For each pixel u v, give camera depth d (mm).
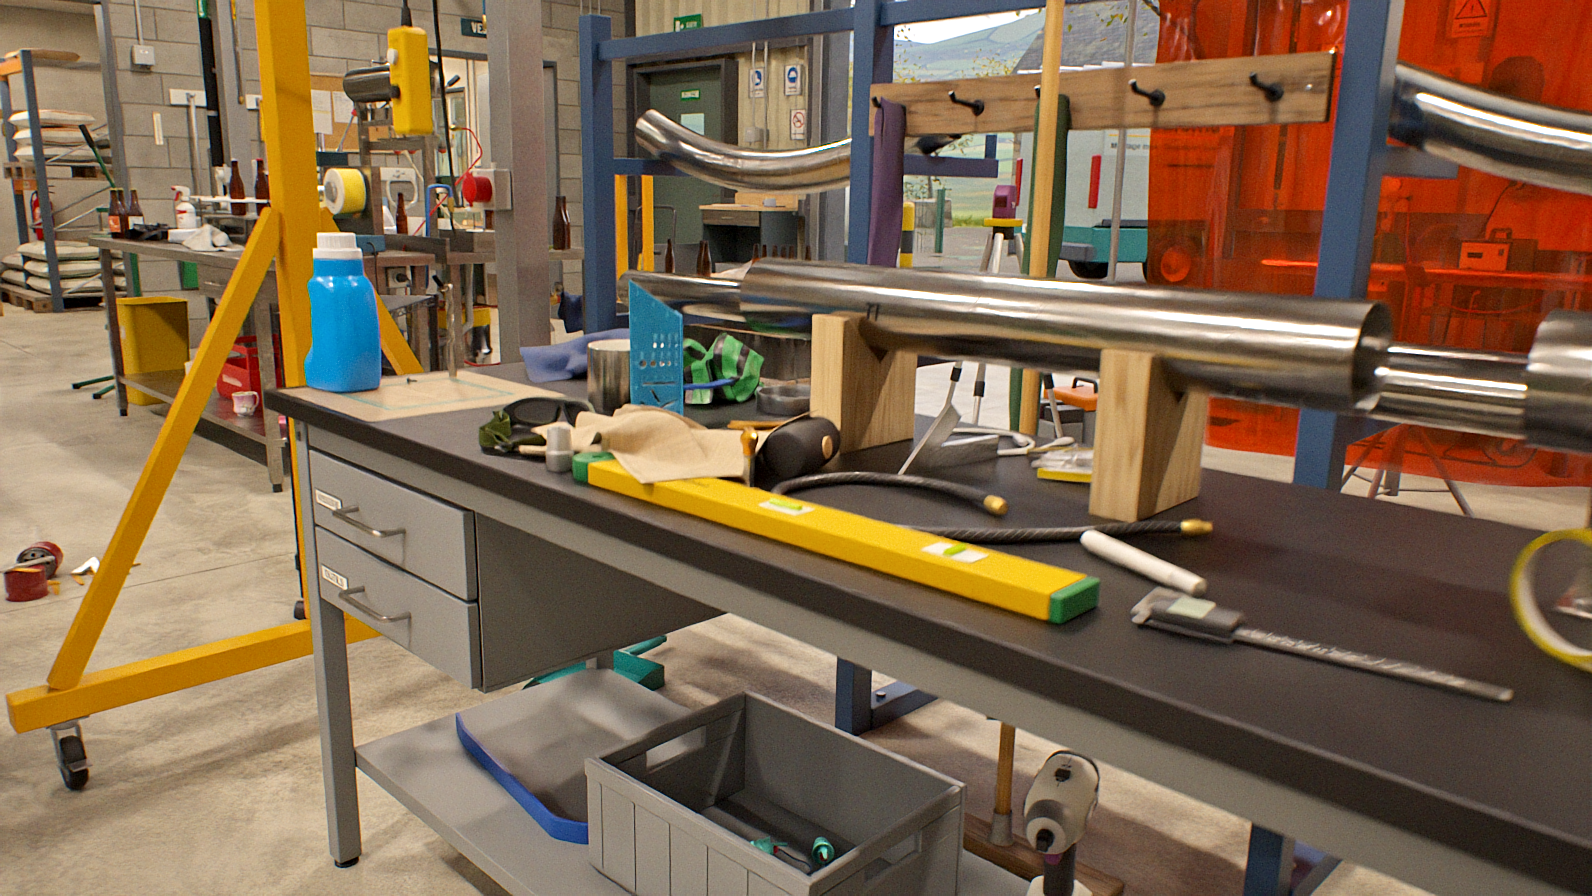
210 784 2113
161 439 2120
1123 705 718
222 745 2261
